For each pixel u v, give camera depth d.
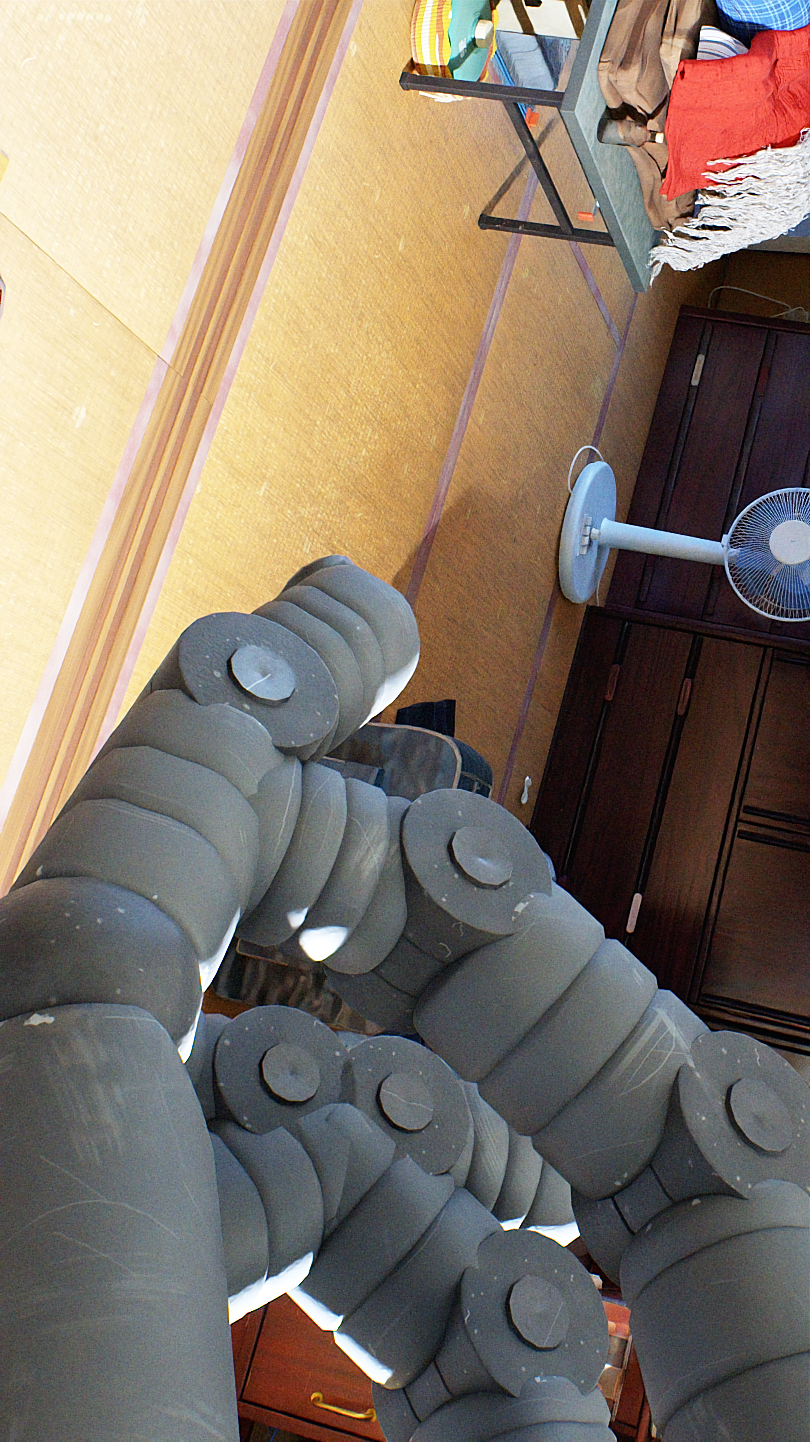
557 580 3.890
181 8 1.977
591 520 3.928
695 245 2.954
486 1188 0.175
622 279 4.015
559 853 3.981
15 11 1.685
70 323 1.864
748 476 4.416
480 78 2.768
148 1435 0.097
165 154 1.994
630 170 2.789
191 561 2.212
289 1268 0.157
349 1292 0.160
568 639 4.071
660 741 4.040
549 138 3.334
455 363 3.032
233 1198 0.153
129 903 0.124
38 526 1.867
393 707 3.009
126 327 1.975
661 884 3.918
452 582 3.204
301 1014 0.174
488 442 3.274
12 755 1.890
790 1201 0.142
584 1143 0.145
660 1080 0.146
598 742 4.054
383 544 2.841
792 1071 0.155
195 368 2.141
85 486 1.944
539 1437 0.154
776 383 4.499
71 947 0.119
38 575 1.882
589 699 4.105
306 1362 2.264
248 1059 0.166
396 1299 0.160
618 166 2.717
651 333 4.370
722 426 4.477
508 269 3.221
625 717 4.073
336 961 0.147
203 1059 0.164
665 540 3.986
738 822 3.943
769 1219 0.140
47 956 0.118
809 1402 0.129
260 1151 0.159
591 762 4.037
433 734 2.524
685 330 4.598
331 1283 0.160
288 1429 2.238
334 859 0.144
